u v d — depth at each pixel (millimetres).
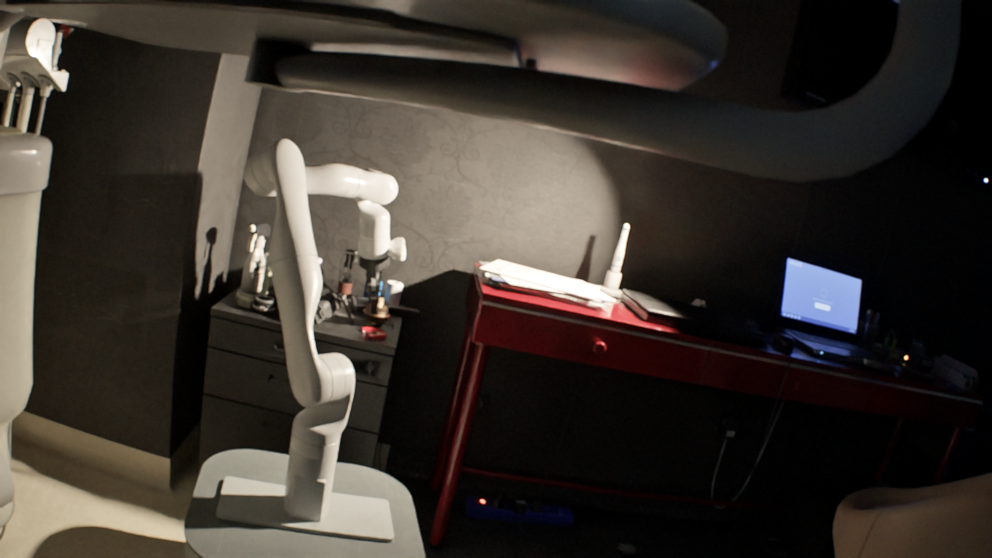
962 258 2071
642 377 2076
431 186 1907
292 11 252
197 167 1456
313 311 1161
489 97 266
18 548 1146
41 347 1523
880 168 1973
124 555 1294
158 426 1590
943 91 166
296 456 1173
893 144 177
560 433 2100
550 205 1940
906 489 1516
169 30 360
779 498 2227
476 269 1827
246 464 1354
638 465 2146
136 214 1469
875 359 1782
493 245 1956
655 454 2141
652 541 1979
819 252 2024
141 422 1585
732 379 1635
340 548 1149
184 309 1570
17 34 813
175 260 1500
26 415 1561
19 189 677
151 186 1457
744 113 206
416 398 2045
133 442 1597
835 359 1732
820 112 191
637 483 2162
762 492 2213
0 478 725
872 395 1683
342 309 1756
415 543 1229
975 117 1846
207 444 1568
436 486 2034
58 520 1310
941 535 986
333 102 1836
